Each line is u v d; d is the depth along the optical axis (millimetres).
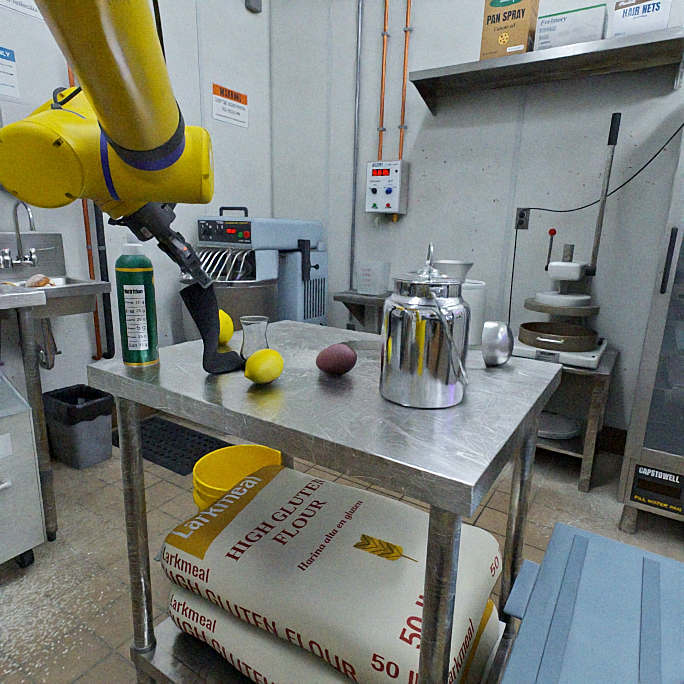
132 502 987
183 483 2127
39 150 567
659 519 1975
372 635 805
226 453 1673
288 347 1094
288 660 923
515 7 2157
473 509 543
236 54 3027
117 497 2010
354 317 3280
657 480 1758
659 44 2001
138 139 526
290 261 2944
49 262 2246
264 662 941
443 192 2792
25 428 1473
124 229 2563
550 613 734
